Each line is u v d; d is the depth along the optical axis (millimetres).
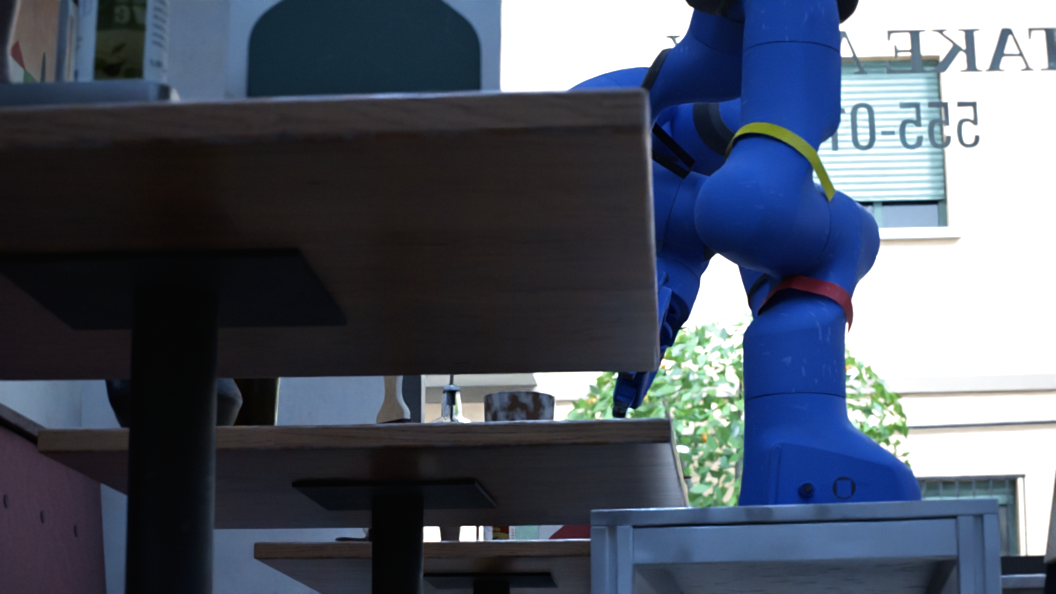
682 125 2920
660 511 2020
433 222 1373
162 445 1492
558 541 3342
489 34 1283
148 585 1472
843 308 2257
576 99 1193
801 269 2275
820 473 2173
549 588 3863
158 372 1504
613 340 1733
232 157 1229
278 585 4220
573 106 1192
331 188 1294
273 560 3391
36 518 3768
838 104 2303
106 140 1208
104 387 4343
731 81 2557
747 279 2946
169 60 4490
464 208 1340
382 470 2430
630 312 1633
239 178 1272
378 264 1481
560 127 1190
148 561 1475
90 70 1275
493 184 1288
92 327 1651
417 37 1270
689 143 2915
